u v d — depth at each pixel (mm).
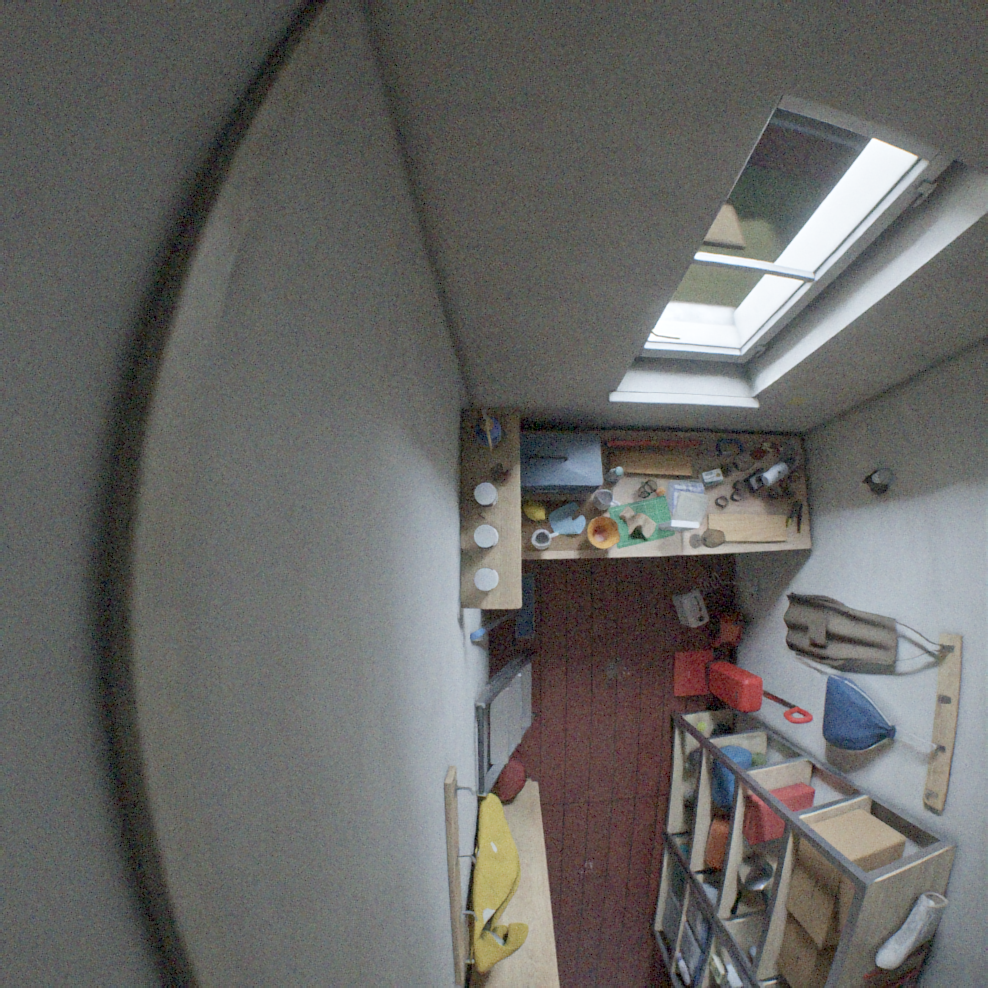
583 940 2167
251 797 194
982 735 713
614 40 327
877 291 739
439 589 882
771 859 1423
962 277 576
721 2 255
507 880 1101
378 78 365
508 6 292
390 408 534
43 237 81
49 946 55
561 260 773
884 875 684
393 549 546
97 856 87
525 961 957
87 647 109
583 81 390
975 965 436
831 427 1577
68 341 101
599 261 770
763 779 1503
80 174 87
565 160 527
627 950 2130
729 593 2560
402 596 583
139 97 98
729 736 1942
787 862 1064
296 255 264
